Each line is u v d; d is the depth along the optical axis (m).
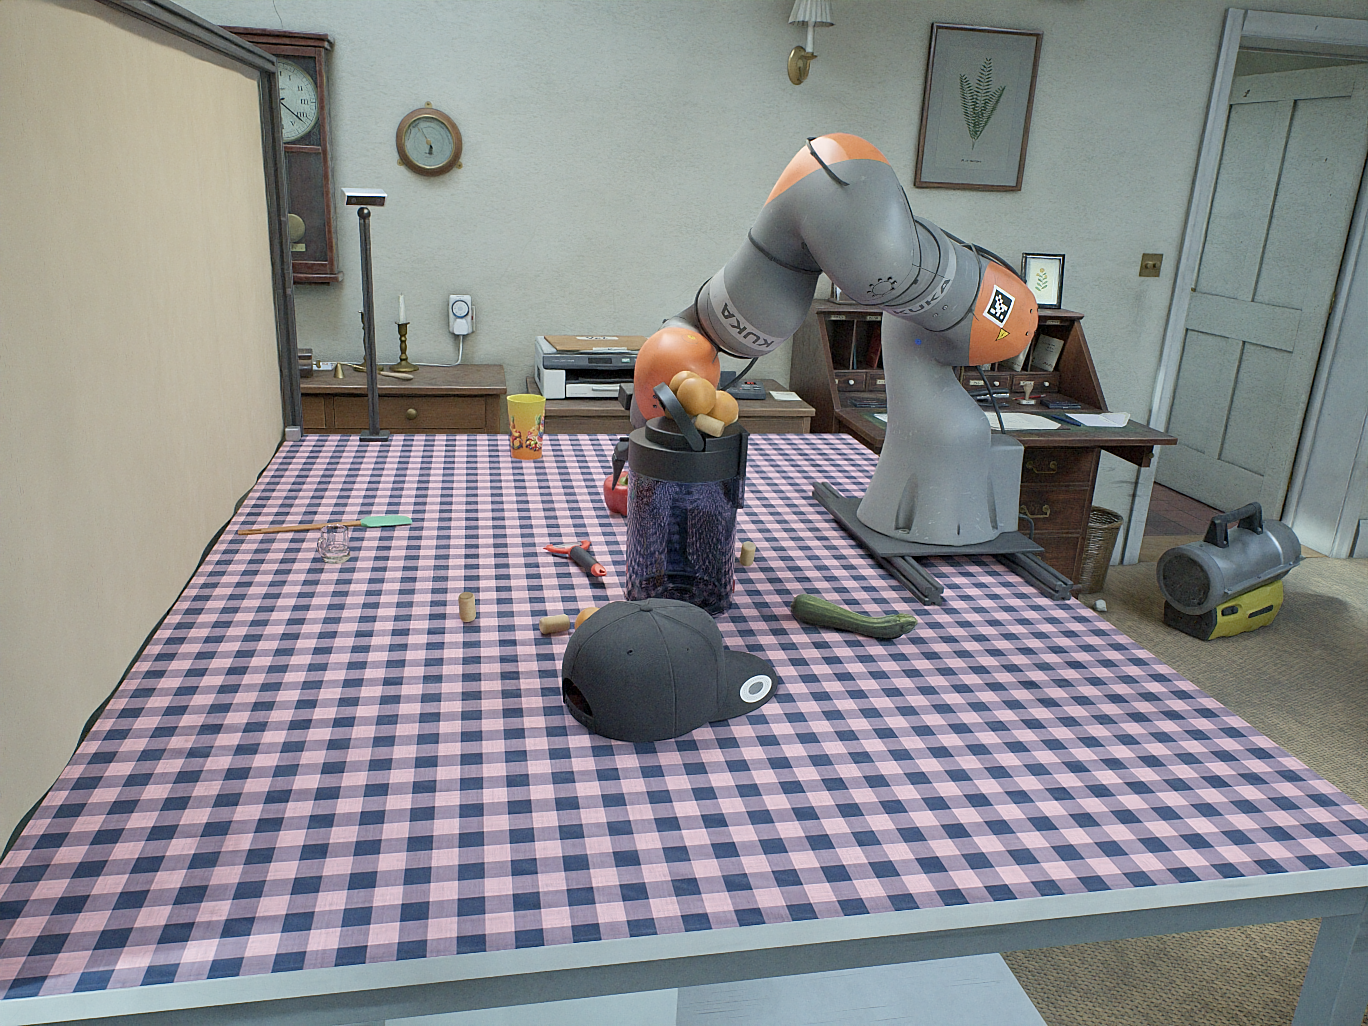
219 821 0.955
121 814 0.958
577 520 1.818
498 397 3.178
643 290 3.534
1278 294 4.654
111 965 0.781
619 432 3.158
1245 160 4.822
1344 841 1.008
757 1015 1.570
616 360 3.199
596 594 1.506
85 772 1.020
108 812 0.960
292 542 1.650
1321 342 4.462
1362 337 4.264
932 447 1.659
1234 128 4.883
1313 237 4.460
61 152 1.065
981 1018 1.585
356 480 1.982
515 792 1.021
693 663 1.125
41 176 1.004
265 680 1.214
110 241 1.192
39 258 0.995
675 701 1.112
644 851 0.942
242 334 1.869
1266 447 4.745
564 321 3.516
